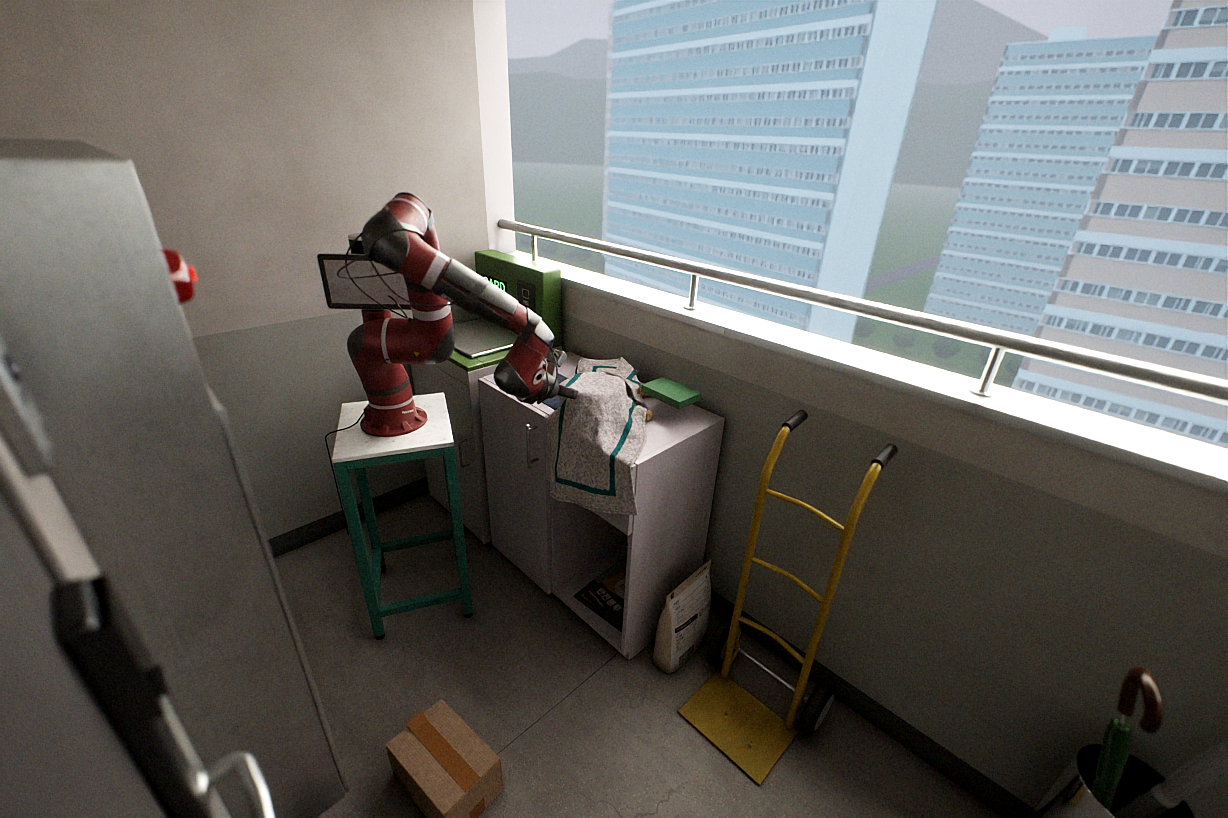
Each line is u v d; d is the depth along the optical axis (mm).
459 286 1230
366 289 1563
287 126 1796
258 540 874
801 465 1641
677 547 1868
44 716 350
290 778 1088
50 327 618
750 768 1589
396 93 1995
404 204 1241
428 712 1553
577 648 1946
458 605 2097
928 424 1342
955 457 1320
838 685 1794
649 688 1817
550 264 2371
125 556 750
